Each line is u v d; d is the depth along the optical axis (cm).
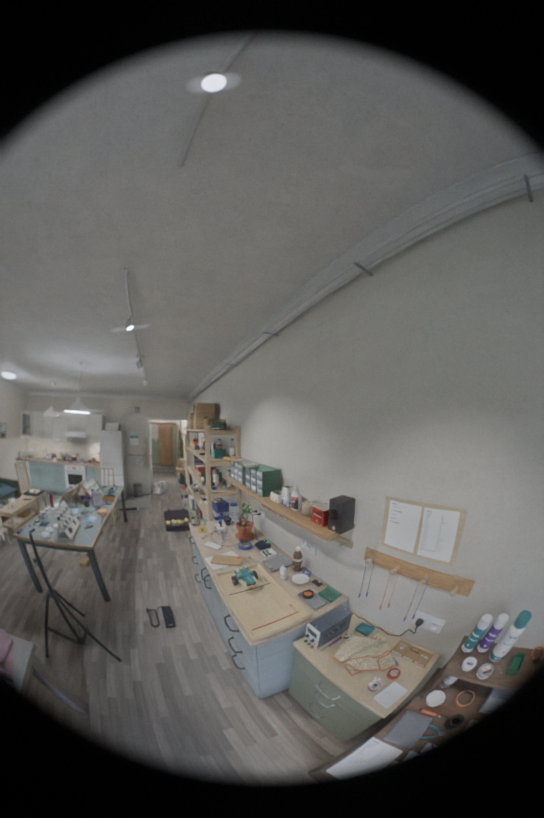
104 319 134.3
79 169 20.5
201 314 151.6
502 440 38.1
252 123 23.9
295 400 140.0
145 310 134.7
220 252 88.8
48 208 28.0
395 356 76.8
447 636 29.1
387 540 71.0
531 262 19.0
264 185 51.0
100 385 368.4
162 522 344.9
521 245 19.7
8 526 125.6
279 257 94.4
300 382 135.8
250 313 154.6
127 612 111.8
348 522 82.3
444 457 56.7
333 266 96.6
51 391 382.9
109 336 165.7
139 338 181.3
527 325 27.7
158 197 49.2
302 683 45.2
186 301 131.5
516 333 32.0
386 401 80.9
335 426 107.3
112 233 59.8
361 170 38.7
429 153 20.2
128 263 83.3
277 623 66.8
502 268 30.4
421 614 44.3
